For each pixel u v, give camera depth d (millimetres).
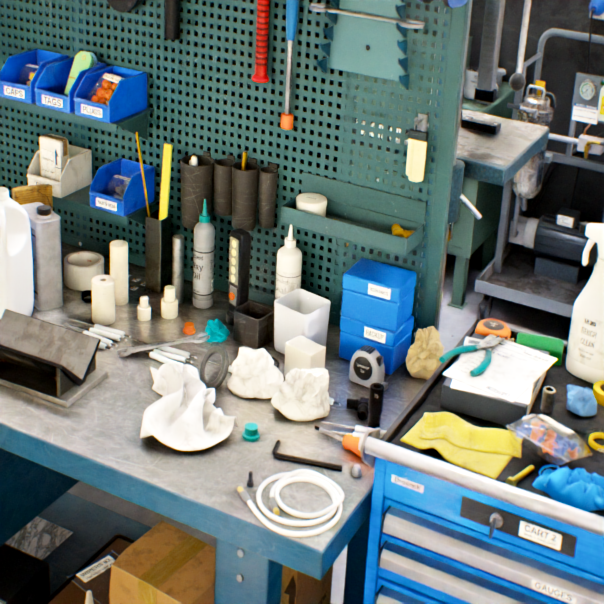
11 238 2349
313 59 2350
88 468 1994
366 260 2382
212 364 2321
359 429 2115
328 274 2486
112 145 2670
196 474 1963
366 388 2274
